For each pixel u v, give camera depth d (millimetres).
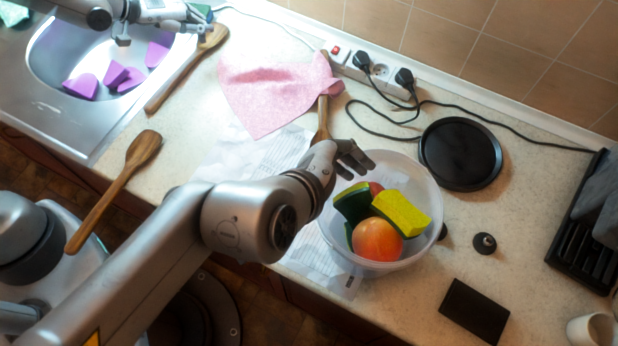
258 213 357
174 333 1336
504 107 972
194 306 1461
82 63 1209
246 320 1576
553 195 888
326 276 809
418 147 922
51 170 1670
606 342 733
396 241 657
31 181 1810
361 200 698
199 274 1600
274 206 373
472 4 810
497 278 811
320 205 454
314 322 1576
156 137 923
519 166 917
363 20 980
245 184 388
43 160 1546
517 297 796
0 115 957
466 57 925
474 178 885
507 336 766
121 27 1233
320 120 927
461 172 891
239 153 921
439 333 767
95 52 1229
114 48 1241
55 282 832
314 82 947
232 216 365
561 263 801
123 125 948
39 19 1089
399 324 773
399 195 706
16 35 1068
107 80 1157
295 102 975
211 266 1662
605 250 792
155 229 365
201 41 985
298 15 1066
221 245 378
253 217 357
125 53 1235
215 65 1026
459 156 907
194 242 392
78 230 823
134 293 336
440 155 908
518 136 949
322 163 492
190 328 1430
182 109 970
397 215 657
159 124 952
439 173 889
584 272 775
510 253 833
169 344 1306
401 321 775
